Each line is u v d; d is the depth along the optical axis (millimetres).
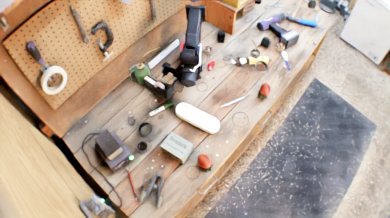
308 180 1998
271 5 1713
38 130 1064
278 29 1517
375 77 2549
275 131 2230
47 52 844
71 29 878
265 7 1697
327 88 2454
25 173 481
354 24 2506
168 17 1359
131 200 1077
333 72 2564
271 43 1530
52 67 864
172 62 1451
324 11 1720
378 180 1954
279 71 1425
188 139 1225
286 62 1458
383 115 2298
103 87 1283
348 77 2535
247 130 1248
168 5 1258
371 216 1790
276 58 1471
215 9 1482
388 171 1989
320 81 2500
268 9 1696
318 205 1886
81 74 1069
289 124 2258
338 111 2322
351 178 1984
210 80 1390
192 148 1162
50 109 1048
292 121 2272
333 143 2157
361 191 1917
